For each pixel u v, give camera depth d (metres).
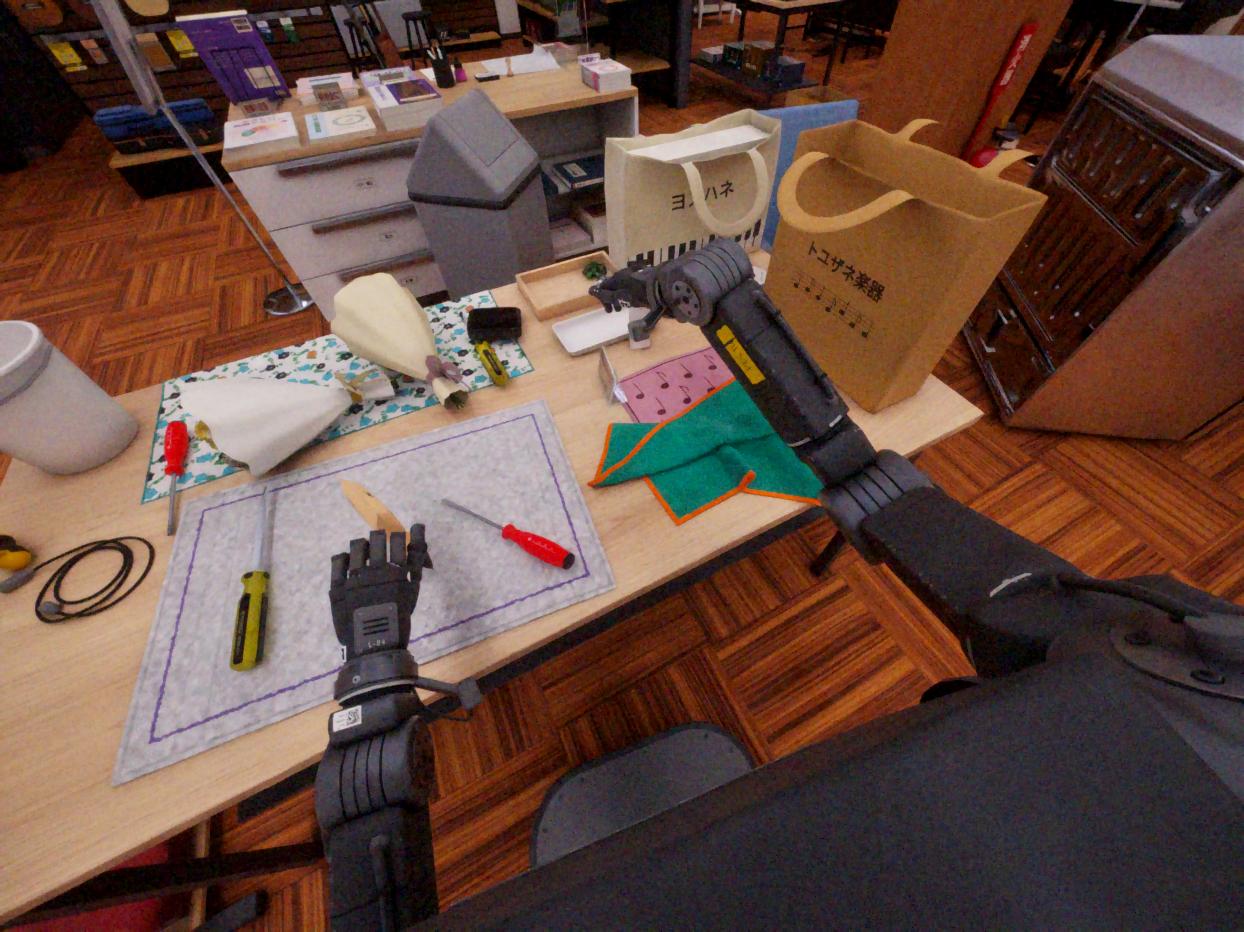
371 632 0.398
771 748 1.081
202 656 0.548
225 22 1.660
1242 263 1.109
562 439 0.751
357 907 0.308
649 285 0.515
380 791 0.336
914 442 0.732
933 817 0.102
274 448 0.665
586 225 2.385
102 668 0.546
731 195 0.967
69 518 0.677
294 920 0.919
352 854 0.319
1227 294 1.170
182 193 3.087
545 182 2.081
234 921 0.894
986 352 1.769
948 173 0.633
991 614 0.232
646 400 0.801
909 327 0.641
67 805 0.465
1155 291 1.191
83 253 2.609
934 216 0.551
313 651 0.549
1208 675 0.150
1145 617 0.184
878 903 0.093
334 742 0.353
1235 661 0.153
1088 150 1.412
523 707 1.145
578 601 0.580
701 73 4.620
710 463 0.710
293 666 0.539
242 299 2.289
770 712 1.127
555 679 1.183
